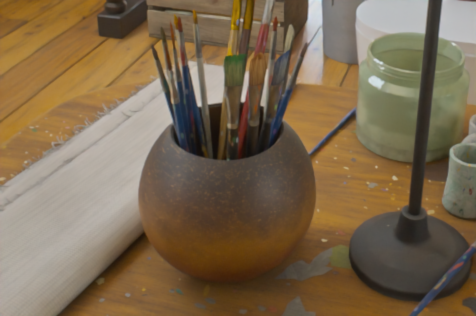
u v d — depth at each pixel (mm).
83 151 710
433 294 537
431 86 533
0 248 576
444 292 556
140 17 2368
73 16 2420
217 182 498
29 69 2058
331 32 2164
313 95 844
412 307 547
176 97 503
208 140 571
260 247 509
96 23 2375
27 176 669
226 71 477
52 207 626
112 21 2247
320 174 700
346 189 679
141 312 531
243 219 498
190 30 2251
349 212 648
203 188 498
